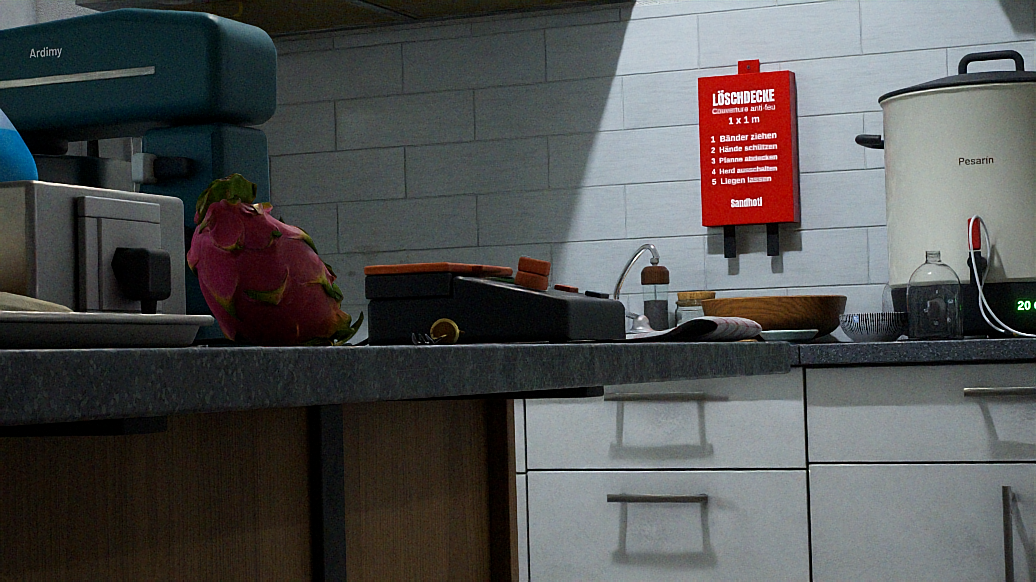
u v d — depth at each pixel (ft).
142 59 5.940
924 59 11.332
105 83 5.990
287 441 5.124
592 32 12.129
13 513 4.062
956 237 9.785
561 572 10.038
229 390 3.010
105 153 13.489
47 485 4.172
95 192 4.261
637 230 11.982
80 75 6.021
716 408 9.743
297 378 3.207
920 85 9.921
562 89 12.197
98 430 3.075
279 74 12.977
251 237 3.824
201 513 4.727
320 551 5.212
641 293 11.970
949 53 11.278
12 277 4.063
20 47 6.115
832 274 11.510
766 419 9.643
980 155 9.739
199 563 4.710
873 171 11.431
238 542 4.879
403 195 12.602
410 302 4.968
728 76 11.625
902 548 9.383
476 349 3.874
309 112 12.883
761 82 11.546
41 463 4.156
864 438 9.467
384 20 12.544
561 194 12.181
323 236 12.820
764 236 11.674
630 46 12.030
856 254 11.458
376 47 12.704
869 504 9.449
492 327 4.876
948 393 9.317
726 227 11.675
